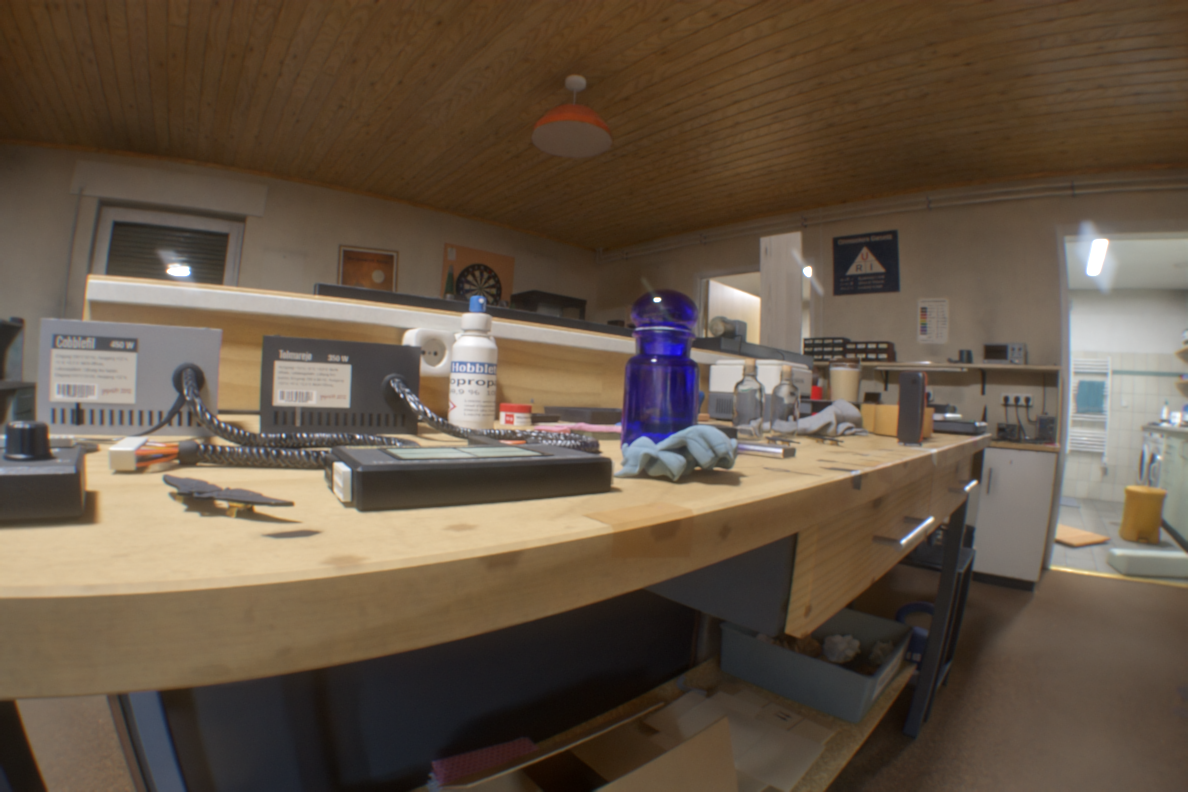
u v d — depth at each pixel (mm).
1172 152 1555
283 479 228
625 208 4035
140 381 312
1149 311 3685
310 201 3442
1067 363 2244
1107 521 3186
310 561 127
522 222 4517
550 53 2007
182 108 2140
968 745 999
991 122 1963
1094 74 1333
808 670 1008
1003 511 2102
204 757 549
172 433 330
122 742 465
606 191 3688
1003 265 2535
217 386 354
